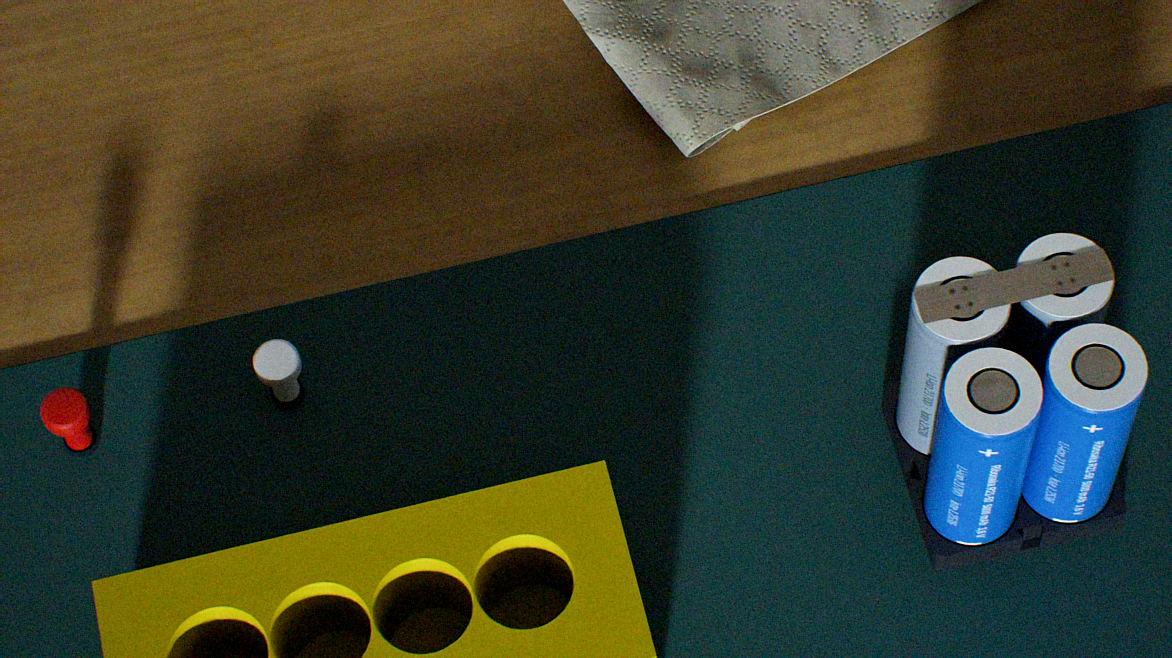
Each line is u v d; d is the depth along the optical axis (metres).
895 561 0.634
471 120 0.695
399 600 0.616
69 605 0.638
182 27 0.711
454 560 0.601
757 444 0.649
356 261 0.678
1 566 0.643
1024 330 0.595
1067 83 0.692
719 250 0.673
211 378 0.663
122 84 0.704
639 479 0.646
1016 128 0.687
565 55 0.703
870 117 0.690
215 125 0.697
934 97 0.692
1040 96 0.691
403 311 0.669
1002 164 0.680
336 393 0.660
